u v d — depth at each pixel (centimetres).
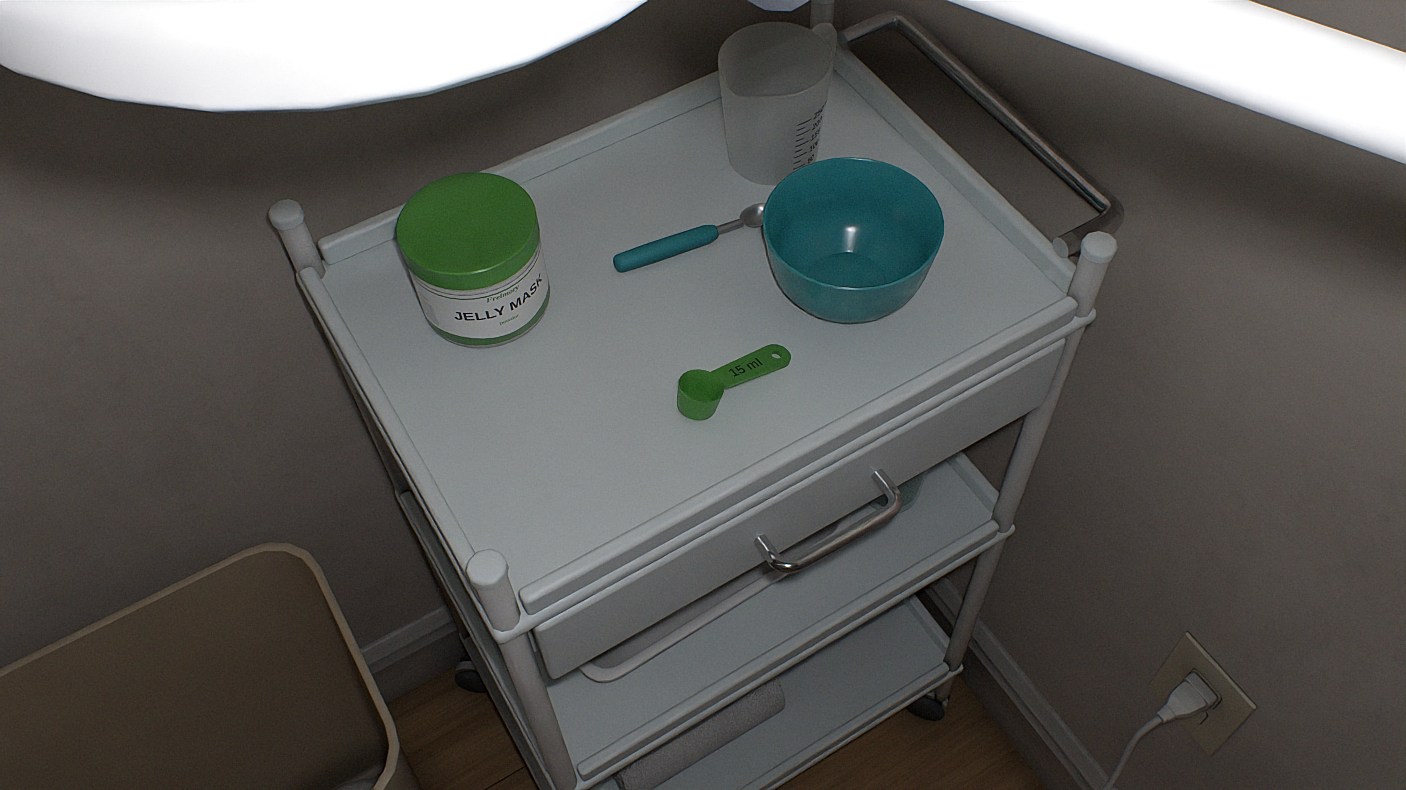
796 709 138.8
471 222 83.1
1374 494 81.3
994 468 126.0
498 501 80.2
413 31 24.3
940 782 148.8
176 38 23.9
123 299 92.1
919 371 85.4
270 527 120.7
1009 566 133.2
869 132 99.3
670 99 99.1
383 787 99.7
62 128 80.1
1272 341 83.1
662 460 81.7
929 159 96.6
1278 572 93.6
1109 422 104.2
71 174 82.7
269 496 117.2
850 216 90.9
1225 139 78.7
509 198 84.3
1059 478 115.5
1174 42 24.9
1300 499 87.8
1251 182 78.4
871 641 143.4
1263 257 80.4
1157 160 84.9
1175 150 83.0
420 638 148.7
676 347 87.1
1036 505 121.8
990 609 142.6
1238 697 105.1
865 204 90.2
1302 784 103.6
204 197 89.5
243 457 111.4
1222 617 102.7
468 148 99.5
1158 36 24.9
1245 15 24.5
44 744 115.2
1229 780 113.5
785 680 140.8
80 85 25.4
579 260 92.1
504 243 81.9
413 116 94.3
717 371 83.5
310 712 135.6
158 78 24.7
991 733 152.1
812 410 83.7
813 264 90.6
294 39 24.0
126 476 105.3
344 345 85.2
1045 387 93.0
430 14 24.3
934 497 116.4
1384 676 88.6
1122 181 89.0
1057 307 85.6
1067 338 90.1
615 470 81.3
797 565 83.0
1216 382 89.9
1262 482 90.5
